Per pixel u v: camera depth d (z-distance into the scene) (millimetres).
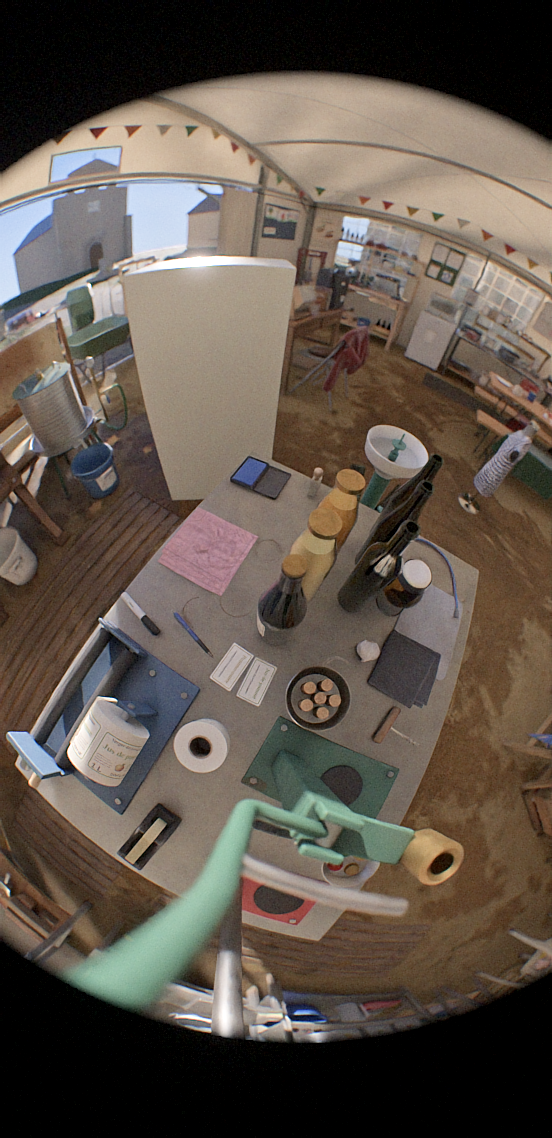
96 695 423
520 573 1874
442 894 718
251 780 433
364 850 175
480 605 1672
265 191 1642
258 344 940
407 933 561
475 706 1337
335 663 585
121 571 1428
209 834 370
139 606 575
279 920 265
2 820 522
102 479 1508
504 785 1091
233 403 1176
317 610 638
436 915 624
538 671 1485
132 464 1807
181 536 670
